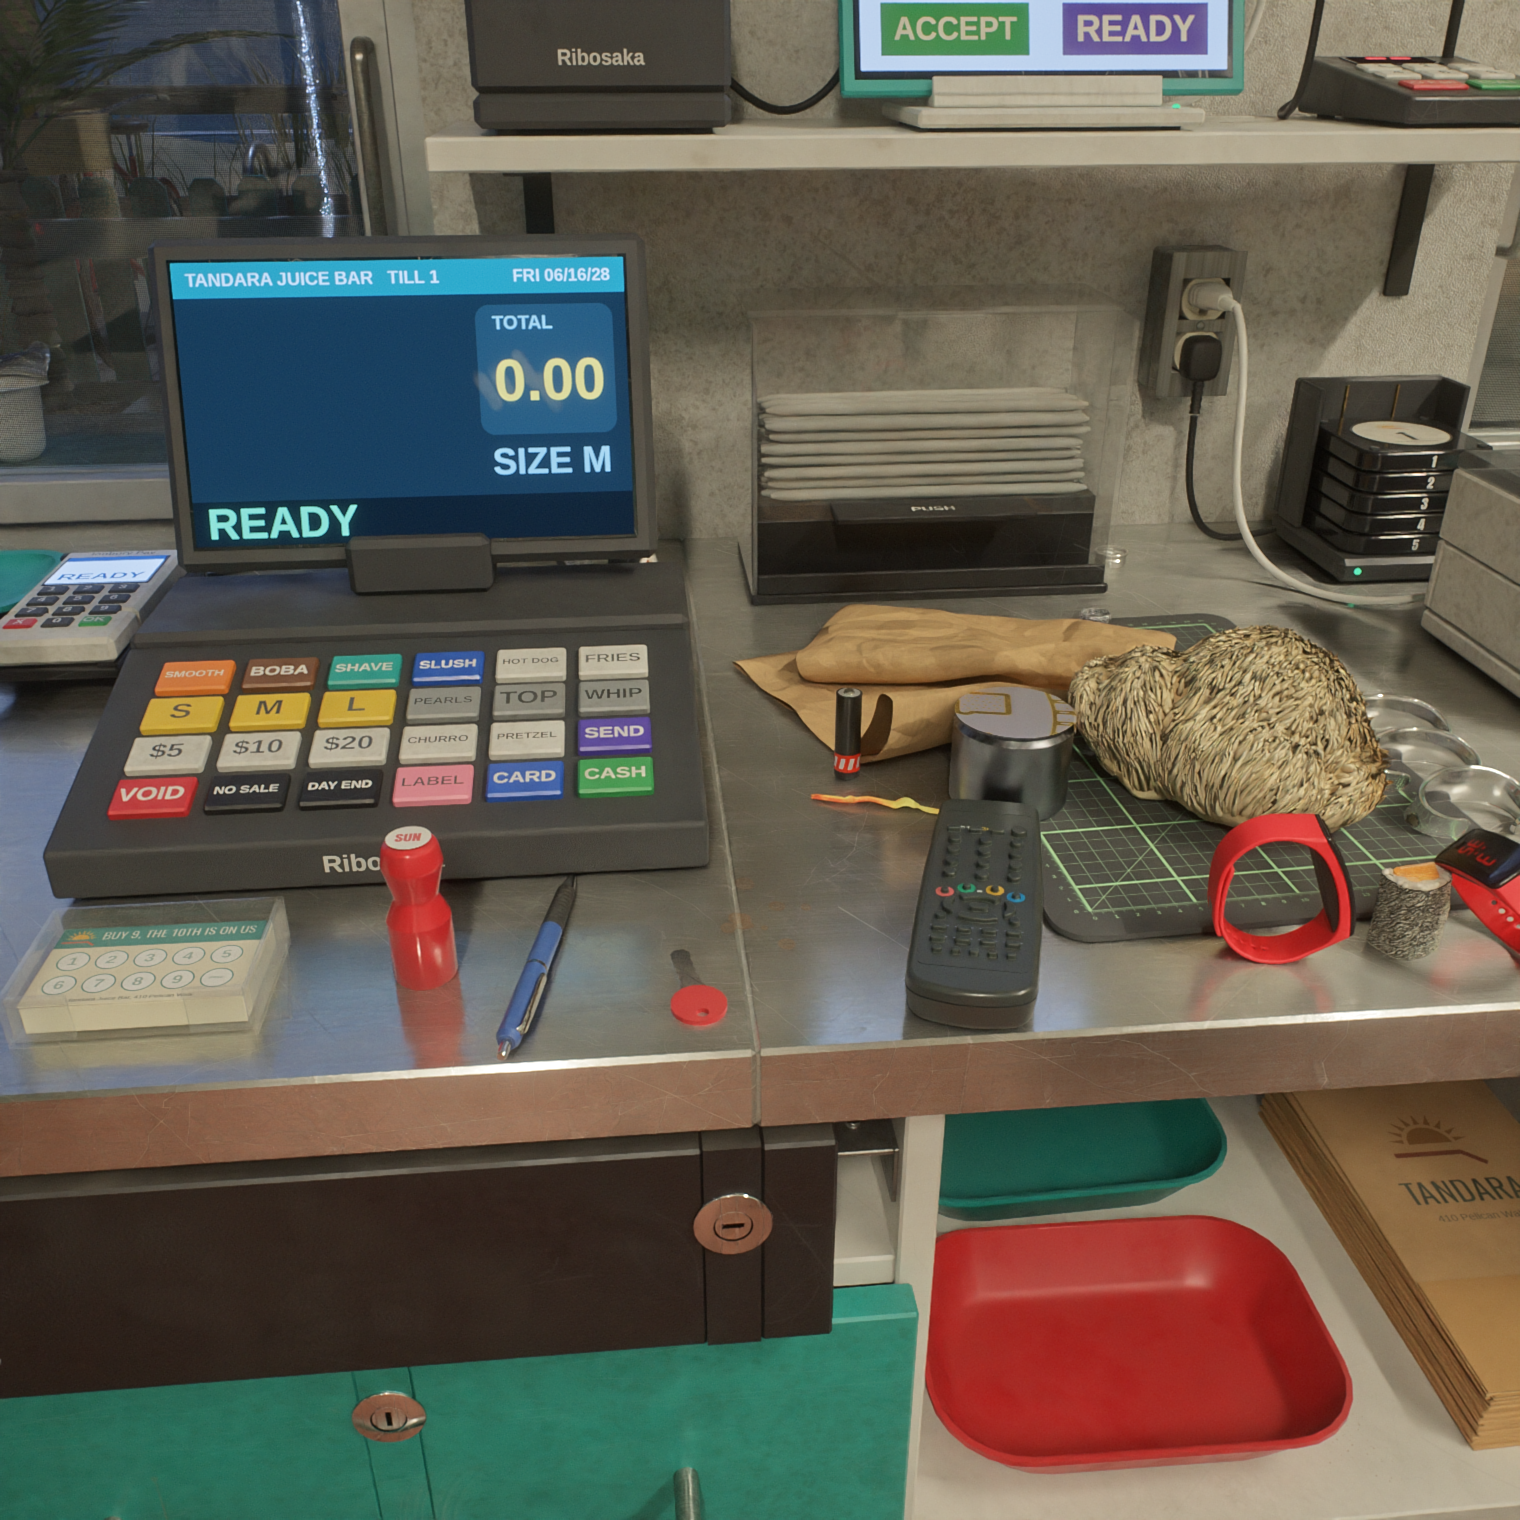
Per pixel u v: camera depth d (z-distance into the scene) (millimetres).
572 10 756
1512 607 828
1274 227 1047
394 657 734
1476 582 862
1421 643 916
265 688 715
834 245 1023
